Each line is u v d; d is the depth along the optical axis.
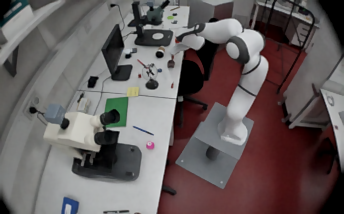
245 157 1.519
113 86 1.125
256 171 1.422
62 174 0.786
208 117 1.173
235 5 2.366
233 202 1.284
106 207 0.694
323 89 1.021
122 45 1.104
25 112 0.597
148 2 1.092
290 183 1.279
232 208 1.252
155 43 1.323
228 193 1.340
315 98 1.130
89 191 0.739
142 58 1.270
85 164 0.622
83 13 1.015
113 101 1.037
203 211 1.270
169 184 1.438
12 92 0.558
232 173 1.444
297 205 1.118
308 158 1.386
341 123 0.811
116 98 1.049
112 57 0.946
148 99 1.044
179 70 1.171
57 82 0.916
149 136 0.906
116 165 0.760
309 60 1.180
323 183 1.159
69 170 0.802
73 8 0.885
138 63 1.239
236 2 2.309
